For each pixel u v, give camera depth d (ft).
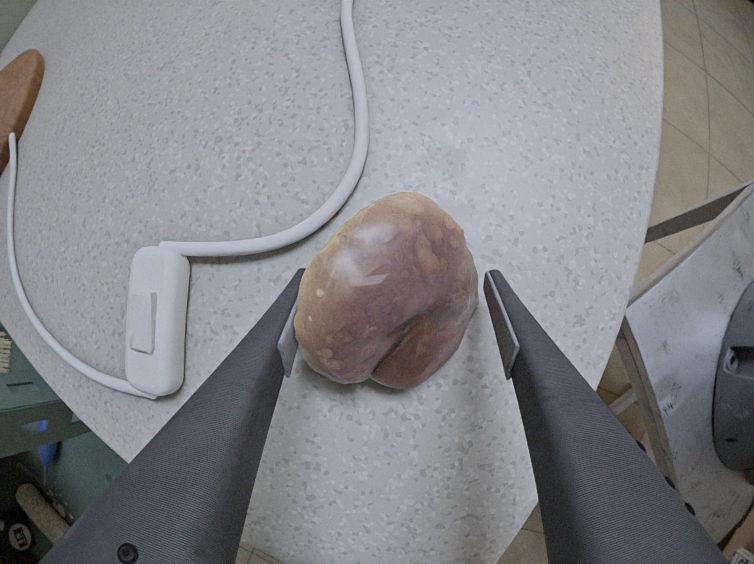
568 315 0.385
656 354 0.878
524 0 0.433
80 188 0.469
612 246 0.388
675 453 0.830
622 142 0.398
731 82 3.038
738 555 1.691
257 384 0.221
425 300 0.286
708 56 3.112
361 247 0.266
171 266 0.389
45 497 0.938
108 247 0.449
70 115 0.495
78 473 0.931
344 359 0.283
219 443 0.175
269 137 0.440
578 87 0.411
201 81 0.463
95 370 0.420
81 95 0.498
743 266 0.861
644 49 0.408
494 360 0.389
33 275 0.466
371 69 0.438
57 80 0.520
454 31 0.435
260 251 0.404
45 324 0.452
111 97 0.484
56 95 0.512
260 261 0.423
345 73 0.440
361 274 0.264
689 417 0.838
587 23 0.420
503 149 0.411
